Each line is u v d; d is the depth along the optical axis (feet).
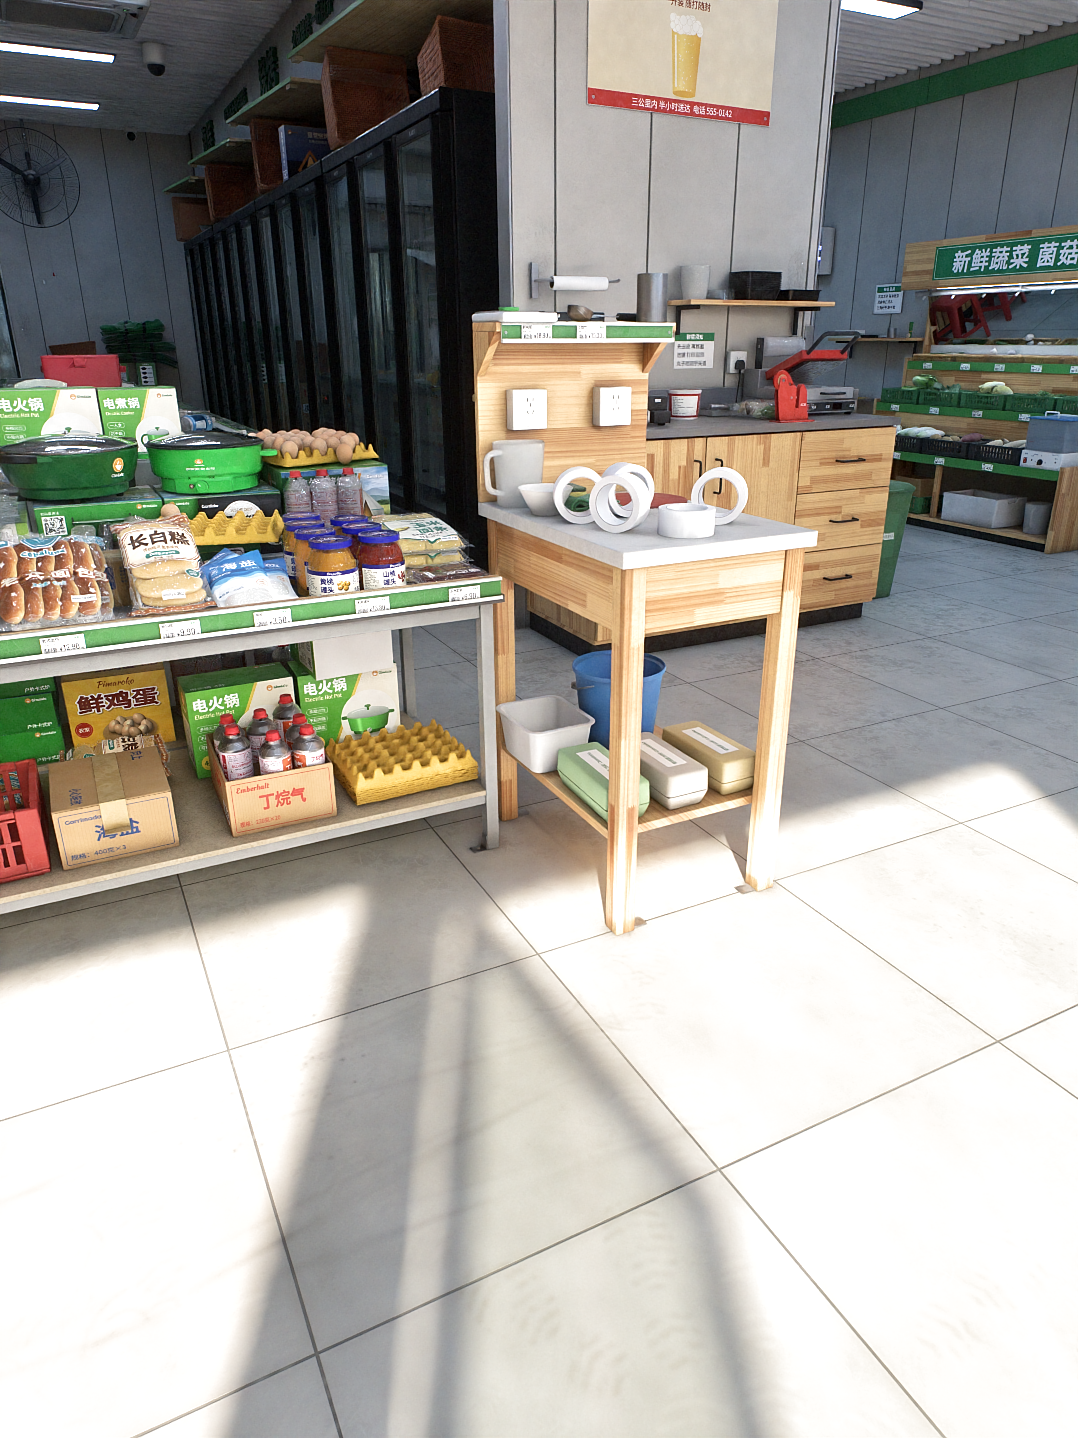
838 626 13.376
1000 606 14.351
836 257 24.541
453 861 7.376
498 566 7.177
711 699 10.679
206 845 6.555
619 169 11.854
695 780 6.563
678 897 6.892
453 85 13.854
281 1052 5.403
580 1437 3.504
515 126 11.120
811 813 8.107
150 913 6.718
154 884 7.076
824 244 24.411
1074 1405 3.604
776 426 11.717
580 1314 3.946
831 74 12.760
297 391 21.991
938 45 19.701
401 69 16.313
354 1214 4.400
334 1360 3.771
